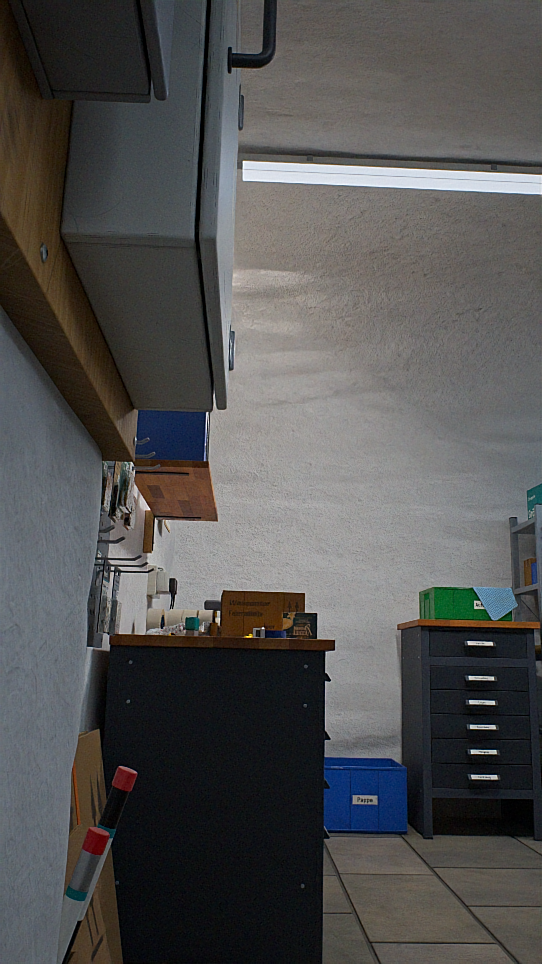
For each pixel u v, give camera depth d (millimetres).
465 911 2566
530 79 2504
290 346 4047
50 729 670
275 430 4359
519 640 3864
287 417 4319
